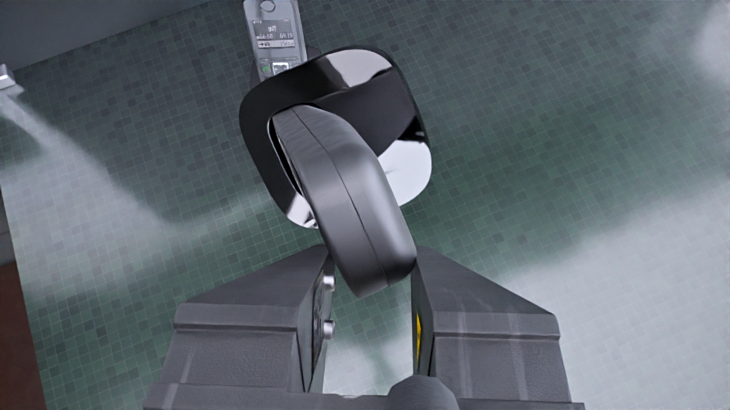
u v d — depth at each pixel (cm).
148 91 68.9
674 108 65.1
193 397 10.9
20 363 149.3
